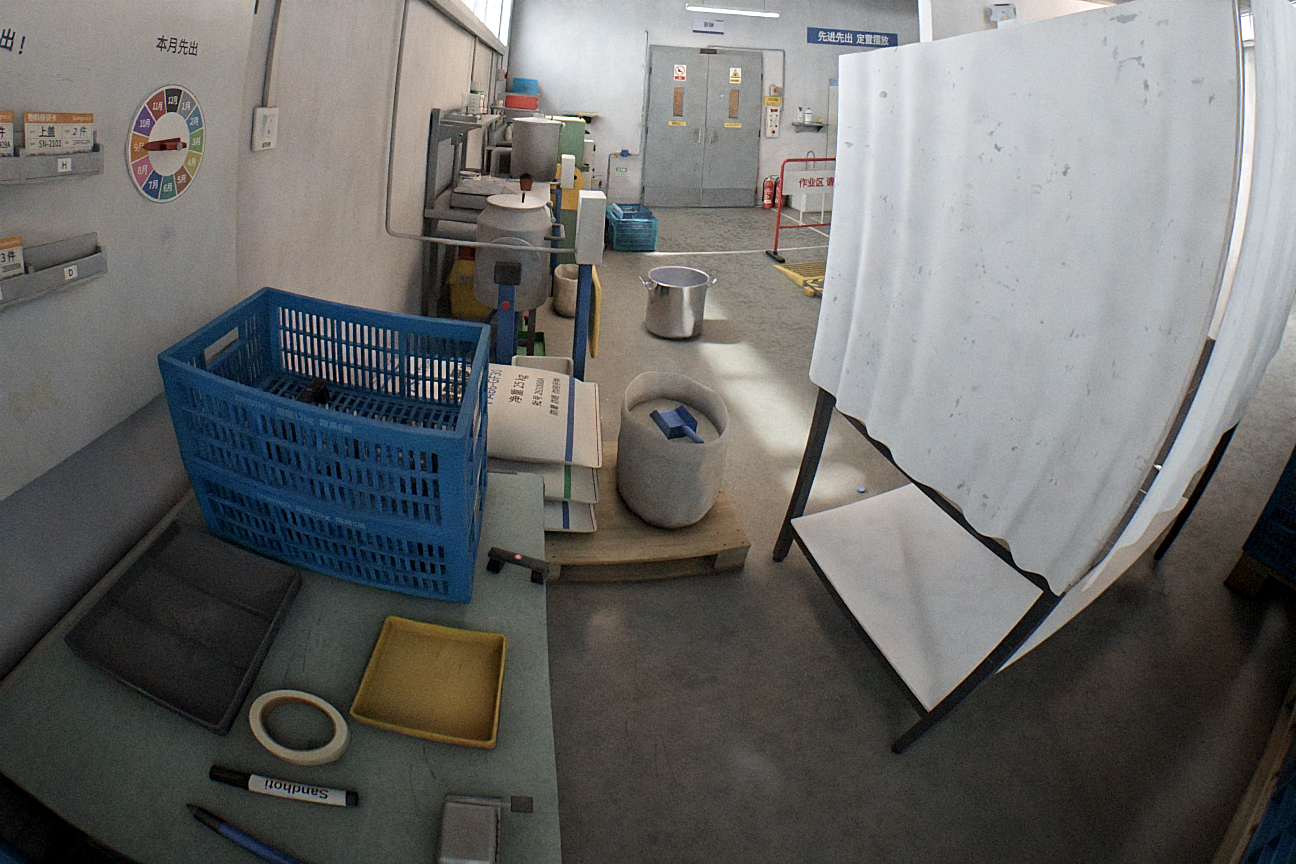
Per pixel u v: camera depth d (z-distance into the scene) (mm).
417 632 256
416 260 2078
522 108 4592
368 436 385
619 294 3240
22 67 291
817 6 6970
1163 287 268
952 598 356
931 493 503
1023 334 474
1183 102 313
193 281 545
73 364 269
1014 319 504
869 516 803
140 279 433
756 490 1215
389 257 1676
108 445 281
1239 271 169
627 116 6454
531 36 6548
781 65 6756
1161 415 168
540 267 1697
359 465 375
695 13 6791
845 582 563
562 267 3119
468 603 335
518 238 1717
